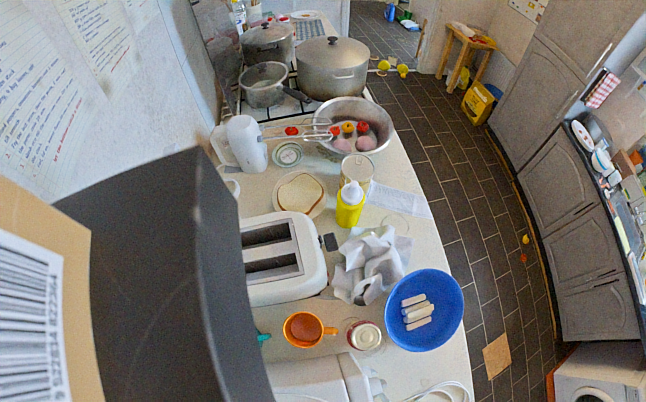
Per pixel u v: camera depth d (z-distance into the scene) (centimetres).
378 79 231.8
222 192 8.3
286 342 50.6
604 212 70.2
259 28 86.0
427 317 51.4
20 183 7.5
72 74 13.0
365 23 308.3
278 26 86.6
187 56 53.3
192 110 59.6
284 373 34.3
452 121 207.6
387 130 70.2
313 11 130.5
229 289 6.7
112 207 5.7
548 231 127.7
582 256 89.0
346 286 57.1
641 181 60.5
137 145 31.4
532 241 150.9
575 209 97.6
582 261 88.6
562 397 66.9
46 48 8.0
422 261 59.9
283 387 25.7
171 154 6.6
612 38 36.3
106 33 17.4
